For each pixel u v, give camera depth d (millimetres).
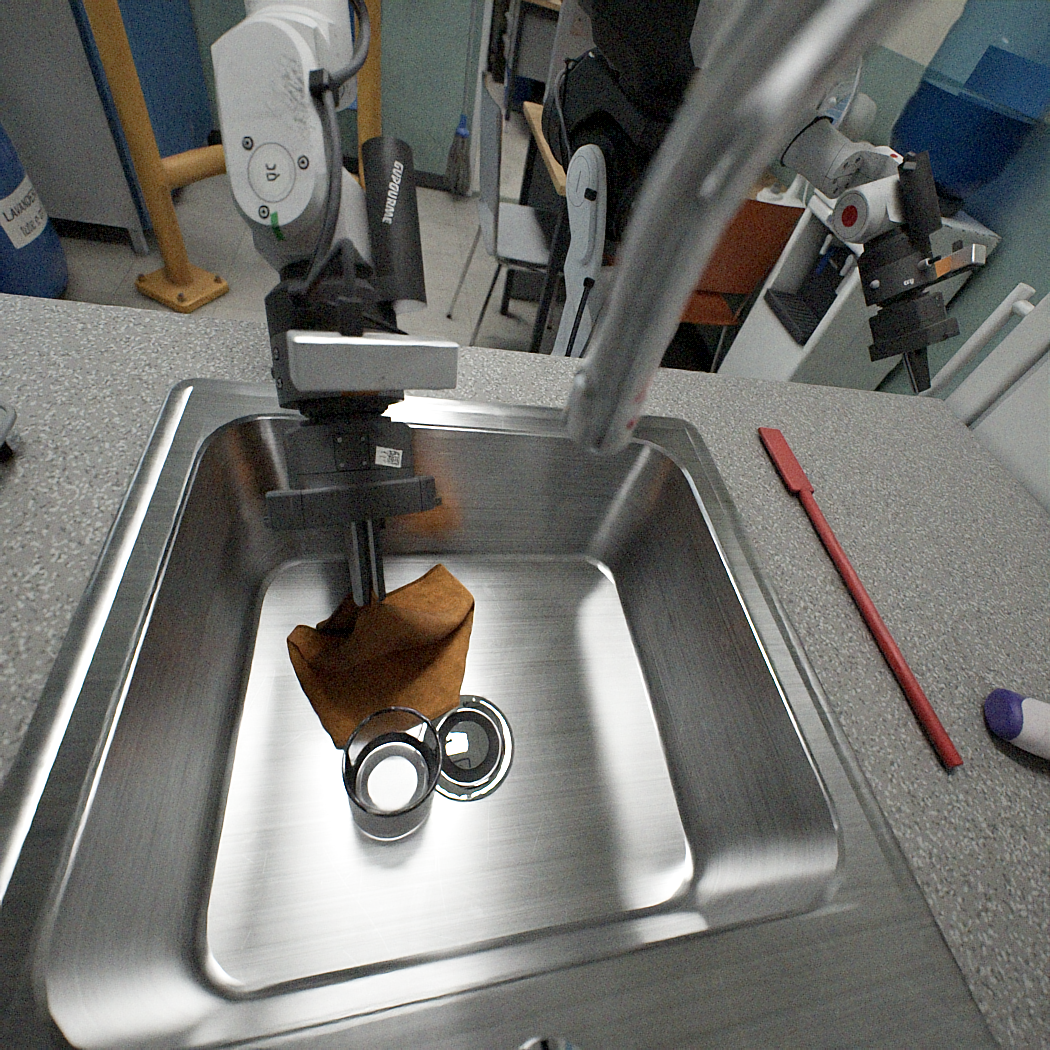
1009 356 673
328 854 402
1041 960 309
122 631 301
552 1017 242
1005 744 399
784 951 279
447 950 383
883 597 467
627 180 722
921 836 339
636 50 588
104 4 1350
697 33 561
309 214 303
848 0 76
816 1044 258
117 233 2065
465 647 520
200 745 376
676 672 506
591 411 164
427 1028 230
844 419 644
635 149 716
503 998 242
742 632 422
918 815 347
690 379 618
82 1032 217
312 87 288
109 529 339
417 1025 230
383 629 414
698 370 2454
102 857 260
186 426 401
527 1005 242
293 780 426
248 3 317
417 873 407
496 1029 235
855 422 646
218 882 377
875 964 286
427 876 408
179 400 414
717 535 463
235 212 2363
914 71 1480
